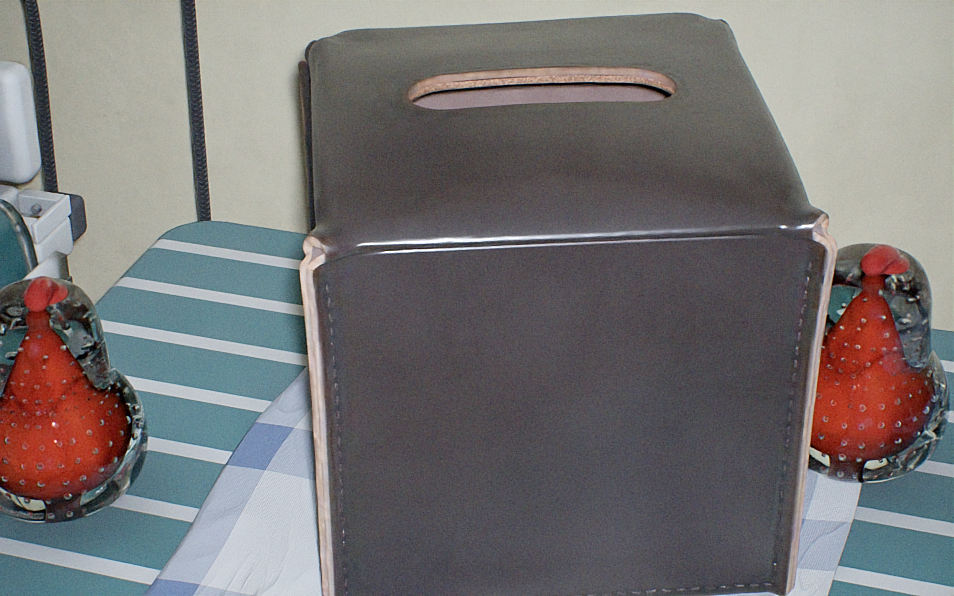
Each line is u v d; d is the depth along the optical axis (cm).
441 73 77.9
